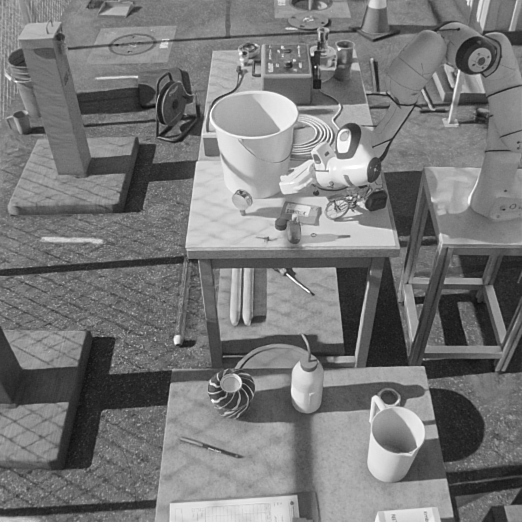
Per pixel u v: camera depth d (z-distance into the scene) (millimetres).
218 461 1424
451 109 3658
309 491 1369
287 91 2423
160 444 2282
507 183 1975
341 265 1977
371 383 1566
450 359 2528
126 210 3209
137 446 2277
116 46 4522
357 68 2689
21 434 2234
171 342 2613
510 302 2734
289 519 1321
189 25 4737
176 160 3503
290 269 2663
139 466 2221
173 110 3618
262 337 2412
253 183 2019
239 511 1335
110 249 3009
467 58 1593
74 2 5128
